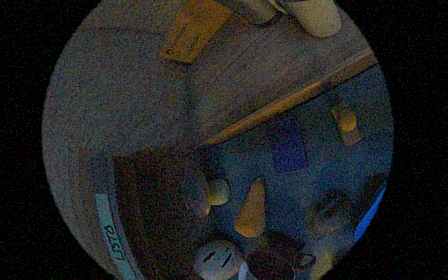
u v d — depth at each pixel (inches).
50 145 5.08
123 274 2.56
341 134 4.55
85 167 5.23
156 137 14.72
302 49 5.48
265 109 8.05
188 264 10.42
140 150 13.09
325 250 3.72
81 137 8.78
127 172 7.16
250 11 6.01
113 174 5.39
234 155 12.55
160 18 16.29
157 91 16.57
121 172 6.90
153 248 9.42
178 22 11.33
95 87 10.94
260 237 8.70
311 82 5.37
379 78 2.15
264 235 8.42
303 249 5.20
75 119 8.51
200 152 17.57
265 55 7.89
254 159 10.51
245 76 9.59
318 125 6.32
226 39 11.93
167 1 12.96
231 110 10.84
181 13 10.09
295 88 6.23
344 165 4.65
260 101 8.38
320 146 6.14
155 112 15.57
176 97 18.11
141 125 14.00
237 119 10.19
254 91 8.84
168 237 11.07
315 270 3.28
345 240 2.82
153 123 15.00
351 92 4.25
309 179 6.50
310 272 3.50
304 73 5.66
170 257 9.86
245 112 9.51
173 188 13.88
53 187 4.04
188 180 11.07
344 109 3.35
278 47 6.91
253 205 8.13
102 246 3.58
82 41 8.90
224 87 11.82
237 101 10.29
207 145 15.13
